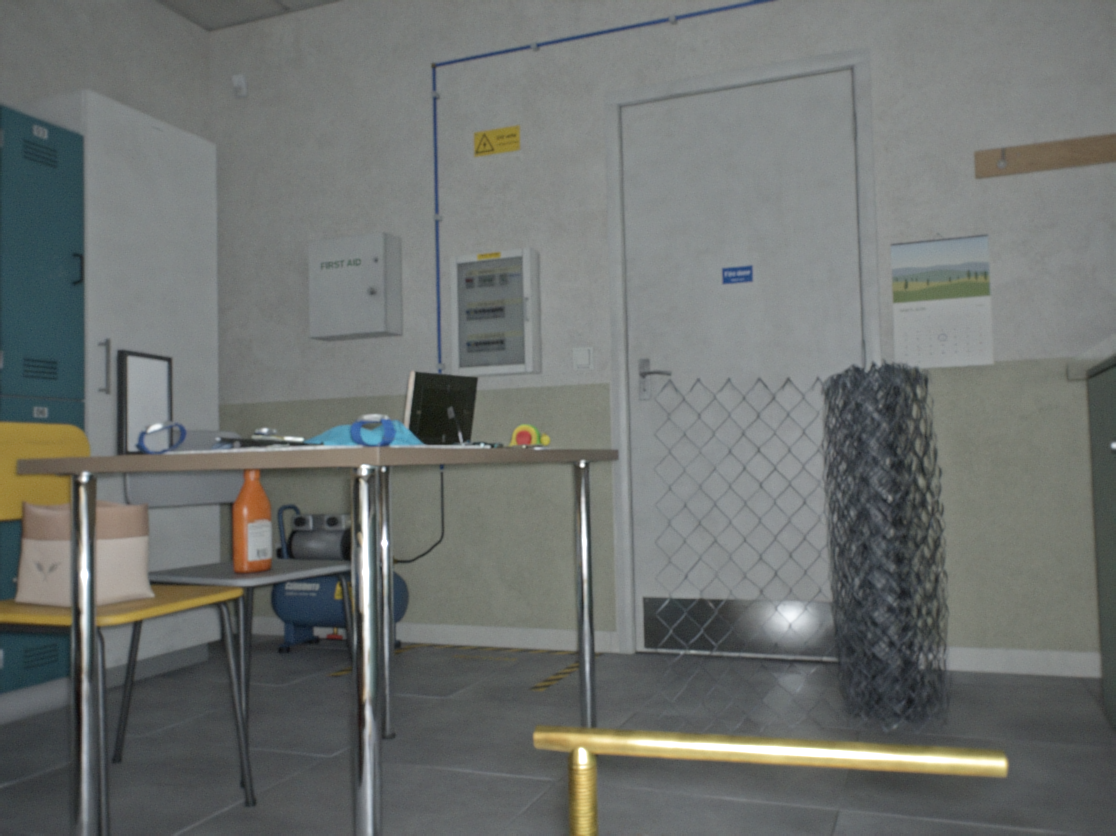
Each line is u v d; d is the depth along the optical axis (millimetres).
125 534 1824
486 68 3814
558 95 3696
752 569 3370
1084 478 3001
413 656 3563
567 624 3613
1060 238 3047
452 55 3872
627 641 3512
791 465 3332
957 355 3144
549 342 3677
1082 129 3034
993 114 3130
